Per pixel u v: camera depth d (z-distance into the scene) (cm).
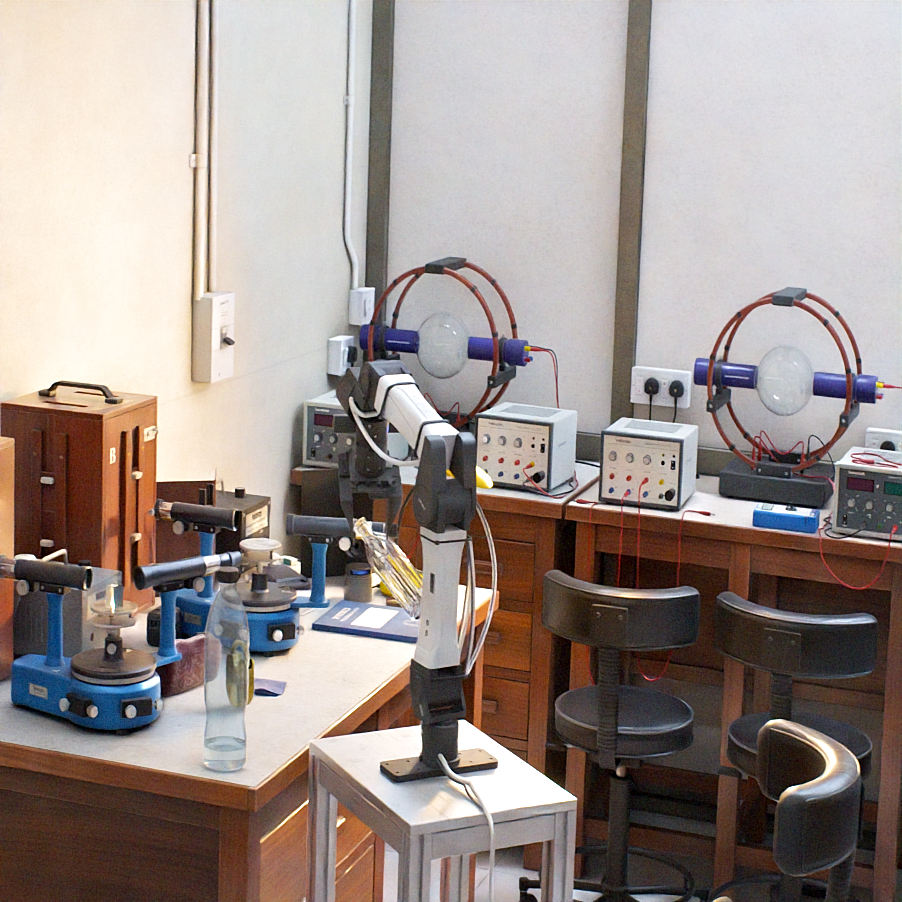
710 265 595.3
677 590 500.0
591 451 611.3
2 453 378.4
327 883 354.9
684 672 601.8
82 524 412.9
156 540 444.5
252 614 407.9
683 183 595.0
